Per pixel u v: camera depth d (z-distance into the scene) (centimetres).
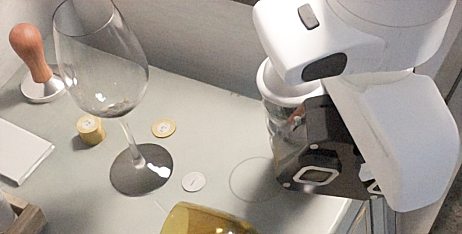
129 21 109.1
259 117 95.6
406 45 56.3
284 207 87.3
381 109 60.0
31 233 88.8
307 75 57.0
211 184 90.7
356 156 71.0
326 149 69.8
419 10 54.0
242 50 101.2
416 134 58.9
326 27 56.7
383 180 63.4
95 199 91.9
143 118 98.3
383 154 62.1
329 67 57.2
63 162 96.0
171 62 111.0
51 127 99.8
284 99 78.7
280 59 56.7
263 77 80.4
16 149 97.3
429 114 59.9
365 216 93.2
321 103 70.4
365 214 92.9
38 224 89.4
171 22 104.5
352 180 74.9
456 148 59.6
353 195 77.5
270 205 87.7
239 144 93.6
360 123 64.7
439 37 57.8
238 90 107.8
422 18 54.4
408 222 144.3
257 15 58.9
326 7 57.5
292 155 71.8
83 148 96.9
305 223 85.7
